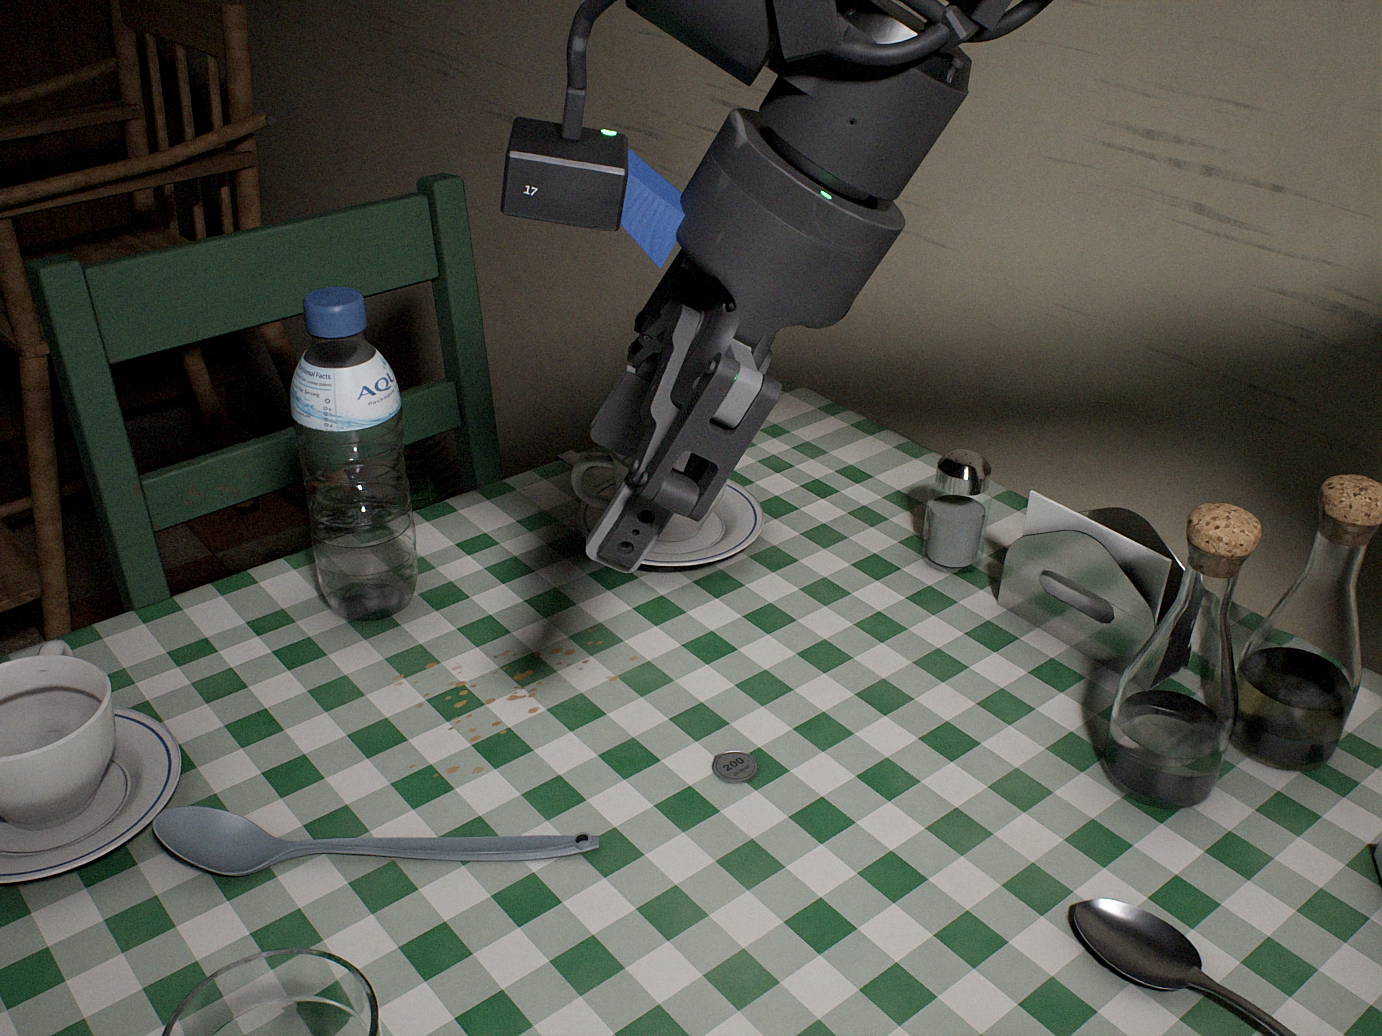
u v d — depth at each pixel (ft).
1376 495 2.146
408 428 4.111
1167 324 3.075
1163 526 3.263
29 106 7.019
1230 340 2.962
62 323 3.309
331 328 2.392
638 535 1.616
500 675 2.570
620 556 1.634
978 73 3.269
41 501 5.410
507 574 2.873
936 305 3.621
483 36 4.990
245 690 2.515
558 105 4.744
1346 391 2.788
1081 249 3.195
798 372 4.168
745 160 1.472
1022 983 1.965
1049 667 2.628
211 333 3.601
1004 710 2.510
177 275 3.493
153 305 3.474
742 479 3.254
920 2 1.363
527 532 3.023
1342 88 2.600
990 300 3.467
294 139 6.678
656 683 2.559
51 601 5.548
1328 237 2.715
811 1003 1.927
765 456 3.359
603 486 3.102
